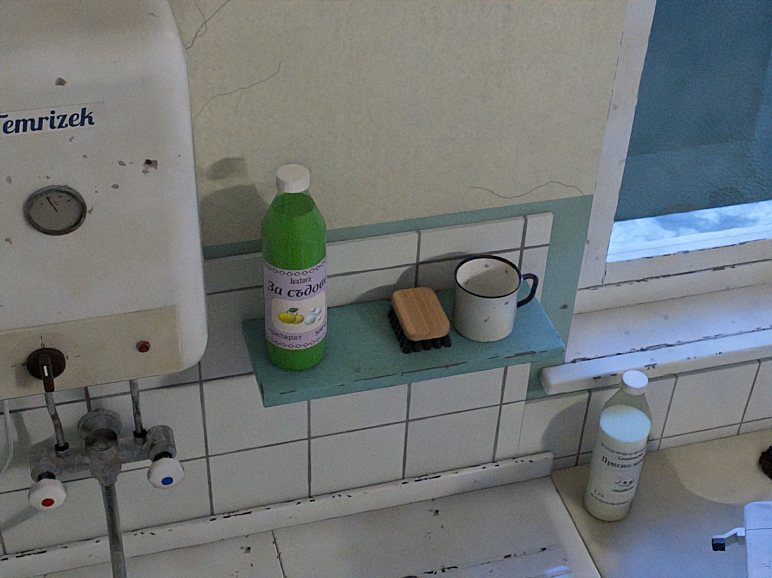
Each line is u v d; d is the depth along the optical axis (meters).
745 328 1.886
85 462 1.545
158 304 1.195
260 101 1.377
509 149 1.523
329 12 1.331
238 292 1.533
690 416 1.963
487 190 1.555
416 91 1.429
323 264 1.406
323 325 1.467
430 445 1.826
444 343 1.535
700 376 1.905
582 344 1.840
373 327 1.559
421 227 1.562
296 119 1.406
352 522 1.844
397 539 1.822
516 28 1.413
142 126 1.065
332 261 1.544
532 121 1.505
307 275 1.392
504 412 1.826
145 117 1.060
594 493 1.841
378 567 1.780
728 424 2.006
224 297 1.531
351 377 1.484
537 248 1.632
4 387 1.202
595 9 1.427
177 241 1.158
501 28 1.407
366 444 1.783
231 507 1.786
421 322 1.513
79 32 1.029
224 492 1.762
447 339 1.529
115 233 1.128
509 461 1.890
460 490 1.891
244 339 1.586
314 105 1.401
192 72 1.330
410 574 1.772
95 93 1.032
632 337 1.858
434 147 1.488
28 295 1.144
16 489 1.640
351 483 1.829
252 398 1.658
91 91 1.030
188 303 1.211
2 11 1.050
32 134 1.039
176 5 1.275
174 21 1.088
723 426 2.006
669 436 1.981
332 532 1.827
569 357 1.816
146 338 1.214
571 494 1.907
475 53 1.418
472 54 1.418
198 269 1.201
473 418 1.814
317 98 1.396
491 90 1.458
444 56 1.409
